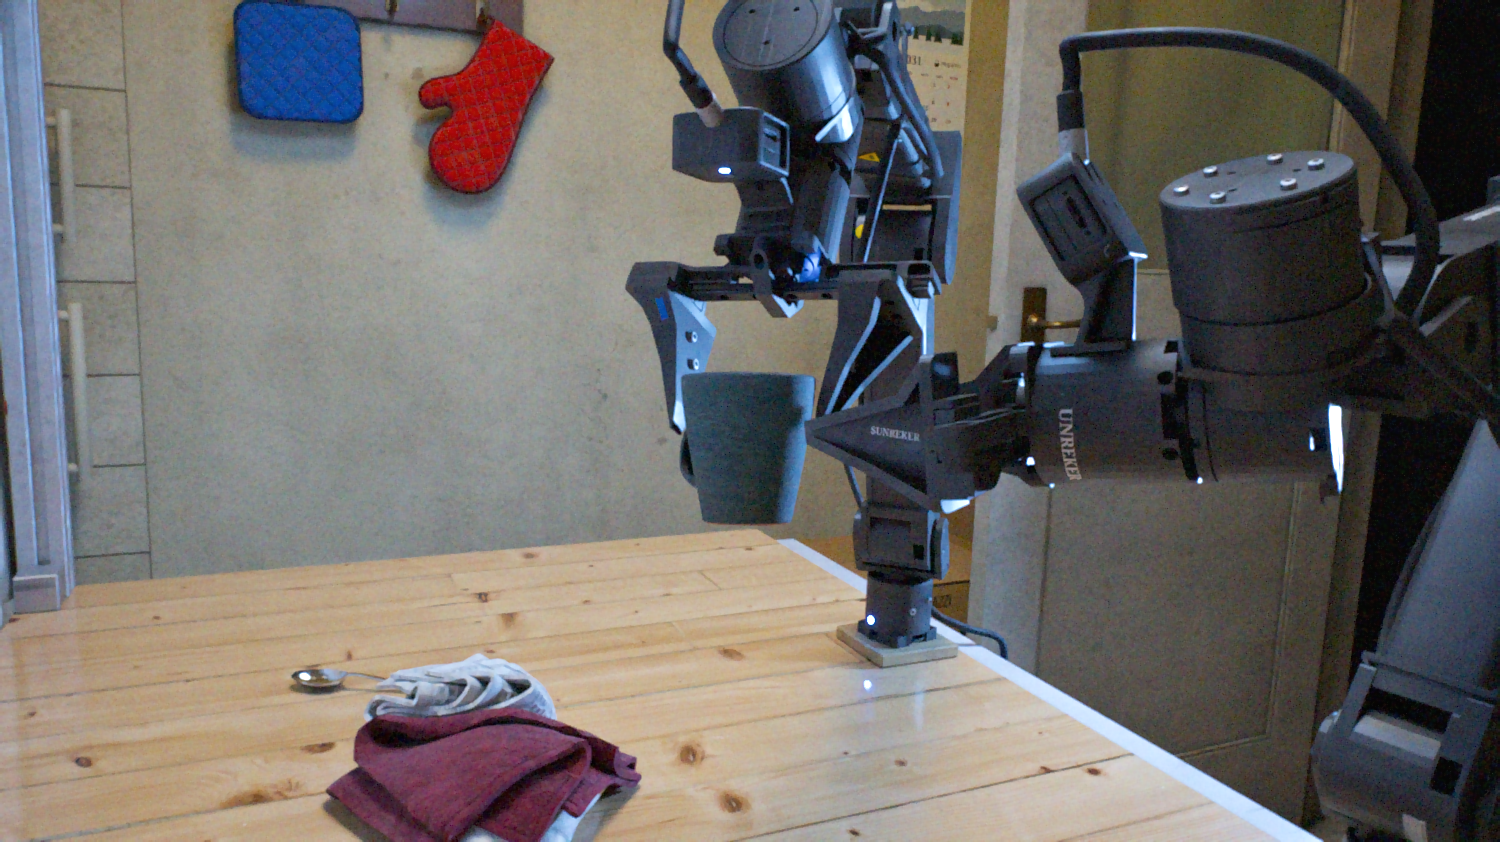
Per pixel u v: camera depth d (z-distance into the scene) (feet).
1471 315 1.295
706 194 6.838
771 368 7.229
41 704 2.635
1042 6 5.067
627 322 6.742
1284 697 6.621
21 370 3.261
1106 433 1.303
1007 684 2.972
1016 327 5.292
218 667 2.899
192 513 5.843
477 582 3.709
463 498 6.468
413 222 6.103
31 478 3.320
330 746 2.469
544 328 6.521
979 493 1.280
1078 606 5.808
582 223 6.523
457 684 2.360
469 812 1.969
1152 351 1.305
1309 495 6.431
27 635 3.080
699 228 6.853
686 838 2.133
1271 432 1.206
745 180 1.722
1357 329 1.151
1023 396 1.399
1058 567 5.702
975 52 7.539
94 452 5.592
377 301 6.085
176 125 5.532
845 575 3.974
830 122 1.794
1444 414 10.559
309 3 5.660
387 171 6.002
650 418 6.908
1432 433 11.091
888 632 3.125
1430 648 1.704
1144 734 6.185
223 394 5.819
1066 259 1.325
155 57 5.447
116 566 5.718
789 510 1.634
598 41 6.396
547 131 6.348
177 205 5.589
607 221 6.588
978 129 7.648
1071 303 5.419
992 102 7.664
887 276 1.635
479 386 6.406
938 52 7.390
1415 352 1.176
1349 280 1.141
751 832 2.164
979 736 2.639
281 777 2.319
